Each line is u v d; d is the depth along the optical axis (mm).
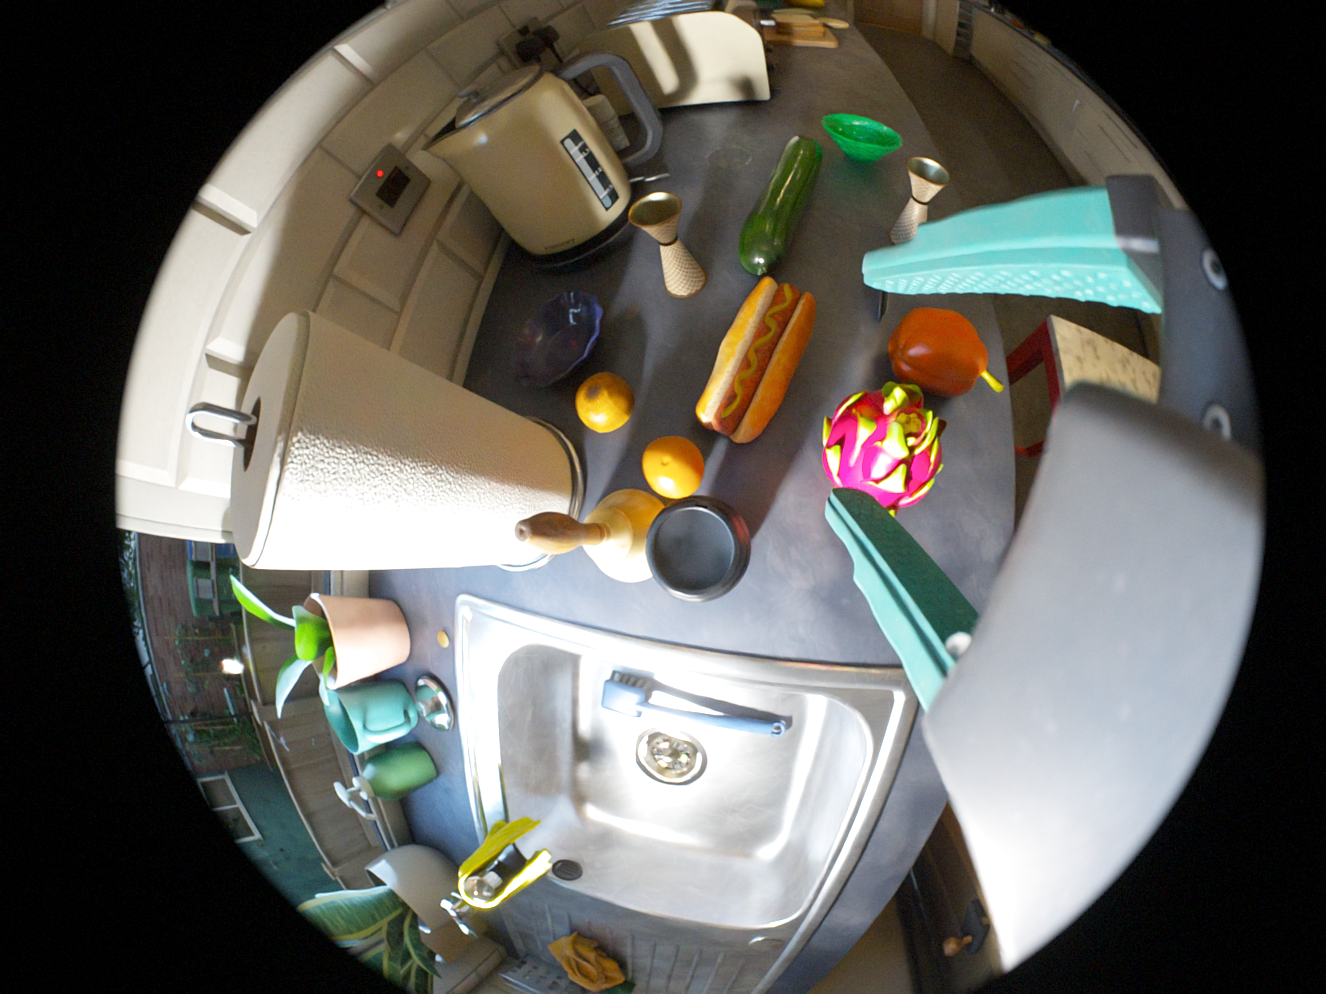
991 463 293
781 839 421
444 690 383
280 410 97
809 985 208
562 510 351
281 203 115
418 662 401
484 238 399
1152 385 273
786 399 341
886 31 1414
